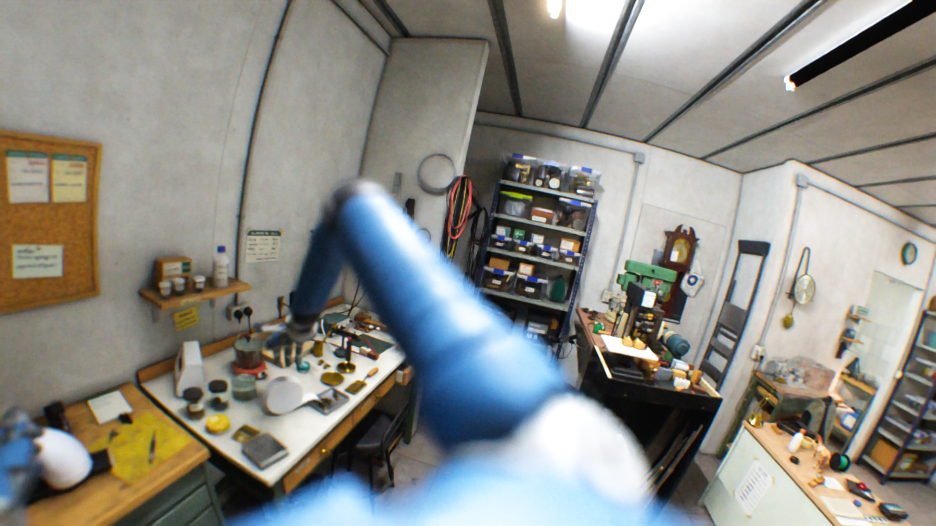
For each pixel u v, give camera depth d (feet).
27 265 1.239
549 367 0.802
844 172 5.208
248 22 2.718
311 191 5.028
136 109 1.903
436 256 1.155
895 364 5.726
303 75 3.975
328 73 4.476
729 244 9.094
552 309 10.595
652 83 5.529
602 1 3.578
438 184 6.058
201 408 2.353
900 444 4.882
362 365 4.395
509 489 0.298
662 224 9.520
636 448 5.891
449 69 5.705
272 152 3.925
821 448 3.405
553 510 0.273
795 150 5.555
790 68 3.199
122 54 1.574
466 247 10.885
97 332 1.920
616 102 7.007
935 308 4.889
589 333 7.087
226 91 2.853
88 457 1.218
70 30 1.111
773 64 3.328
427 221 6.195
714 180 8.936
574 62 5.661
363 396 3.706
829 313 6.206
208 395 2.714
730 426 7.222
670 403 4.278
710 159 8.628
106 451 1.380
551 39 5.011
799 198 6.040
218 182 3.173
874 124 3.141
